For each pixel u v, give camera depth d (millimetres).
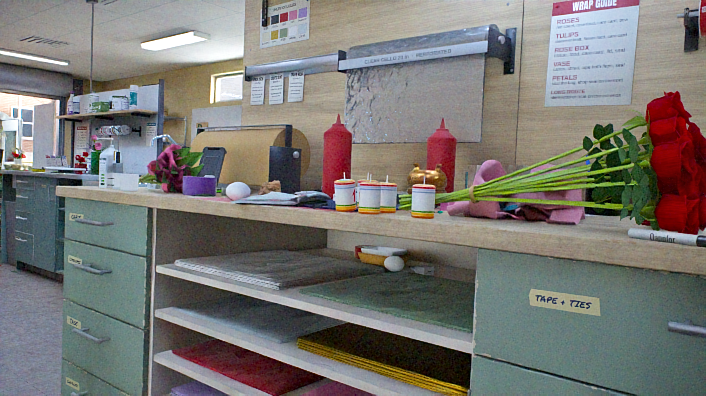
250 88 2266
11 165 6147
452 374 993
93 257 1628
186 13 5919
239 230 1665
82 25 6607
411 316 997
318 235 1942
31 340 3055
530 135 1514
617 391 717
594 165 820
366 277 1358
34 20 6473
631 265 683
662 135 739
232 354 1460
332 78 1978
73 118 5587
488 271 825
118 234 1533
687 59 1276
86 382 1657
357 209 1059
